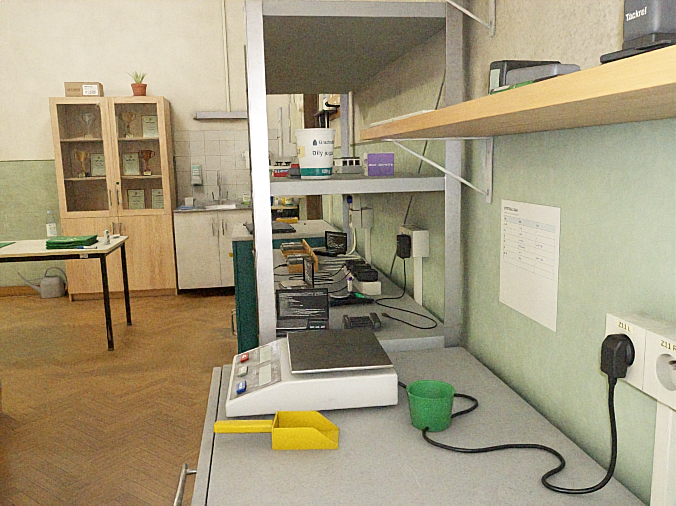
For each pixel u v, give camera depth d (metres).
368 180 1.221
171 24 5.611
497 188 1.113
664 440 0.661
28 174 5.626
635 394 0.735
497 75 0.731
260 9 1.132
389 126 0.919
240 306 2.789
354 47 1.491
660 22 0.512
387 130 0.934
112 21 5.528
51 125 5.183
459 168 1.243
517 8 0.997
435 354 1.241
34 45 5.459
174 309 5.080
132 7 5.536
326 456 0.826
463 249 1.307
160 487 2.295
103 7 5.498
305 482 0.761
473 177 1.228
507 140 1.060
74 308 5.206
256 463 0.812
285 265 2.095
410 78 1.655
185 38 5.650
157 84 5.677
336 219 3.204
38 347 4.110
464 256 1.303
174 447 2.615
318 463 0.808
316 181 1.205
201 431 2.763
